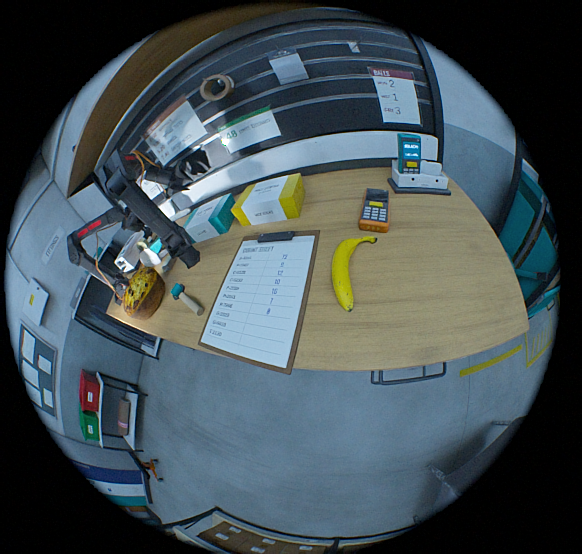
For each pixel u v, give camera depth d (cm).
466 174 35.2
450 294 22.0
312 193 52.4
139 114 29.7
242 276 41.2
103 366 104.6
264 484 61.0
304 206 49.5
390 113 29.8
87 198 68.1
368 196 38.8
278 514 38.6
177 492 50.6
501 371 35.6
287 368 26.5
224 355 31.6
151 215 36.5
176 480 62.4
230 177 60.8
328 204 46.4
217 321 36.5
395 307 25.7
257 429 90.3
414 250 29.5
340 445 69.3
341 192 48.0
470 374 54.7
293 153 49.9
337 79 24.8
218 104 35.4
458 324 18.8
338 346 26.1
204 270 49.4
